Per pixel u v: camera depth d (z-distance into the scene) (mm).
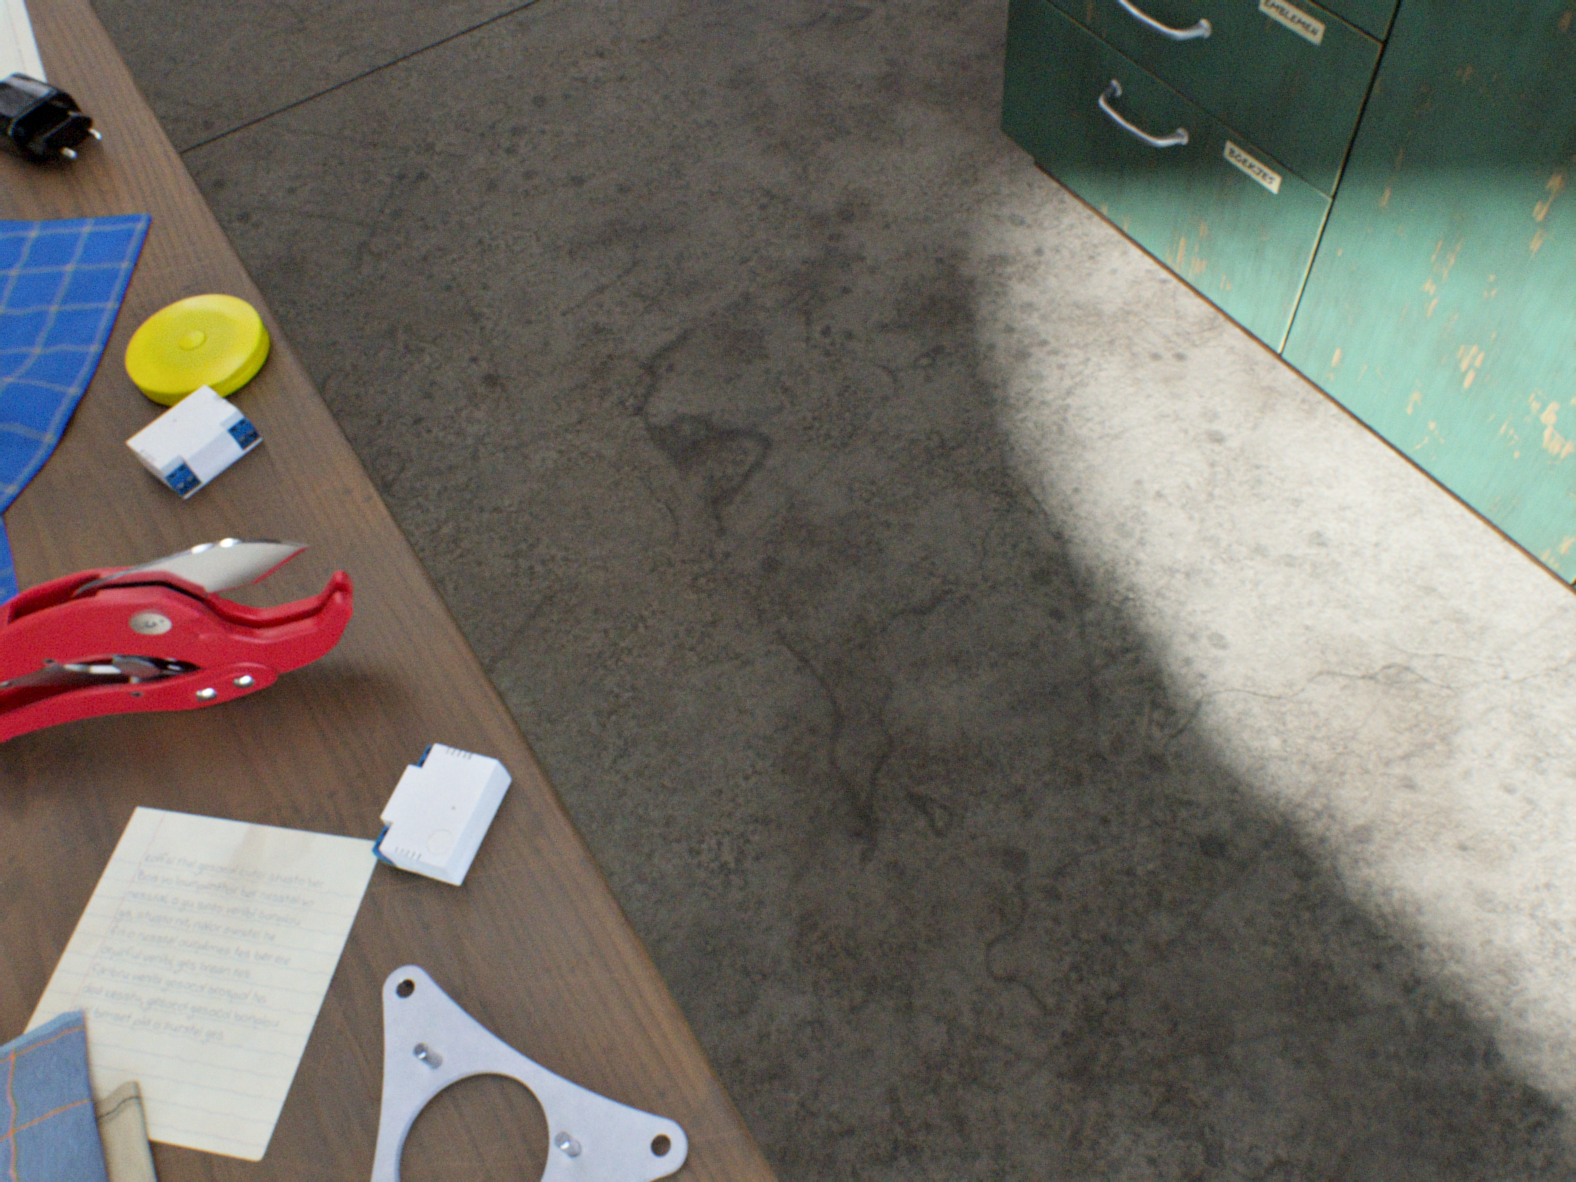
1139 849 1434
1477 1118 1256
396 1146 424
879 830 1474
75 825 507
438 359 1966
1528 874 1381
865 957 1395
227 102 2382
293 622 513
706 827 1496
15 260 698
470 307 2024
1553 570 1487
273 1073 445
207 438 591
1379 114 1374
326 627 502
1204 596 1608
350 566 565
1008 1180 1263
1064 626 1602
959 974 1376
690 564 1708
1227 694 1530
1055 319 1894
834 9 2373
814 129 2189
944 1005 1360
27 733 532
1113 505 1698
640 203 2126
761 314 1958
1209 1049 1313
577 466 1823
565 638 1661
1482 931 1353
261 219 2188
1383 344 1536
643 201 2128
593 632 1662
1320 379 1661
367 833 493
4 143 740
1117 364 1834
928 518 1714
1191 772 1479
